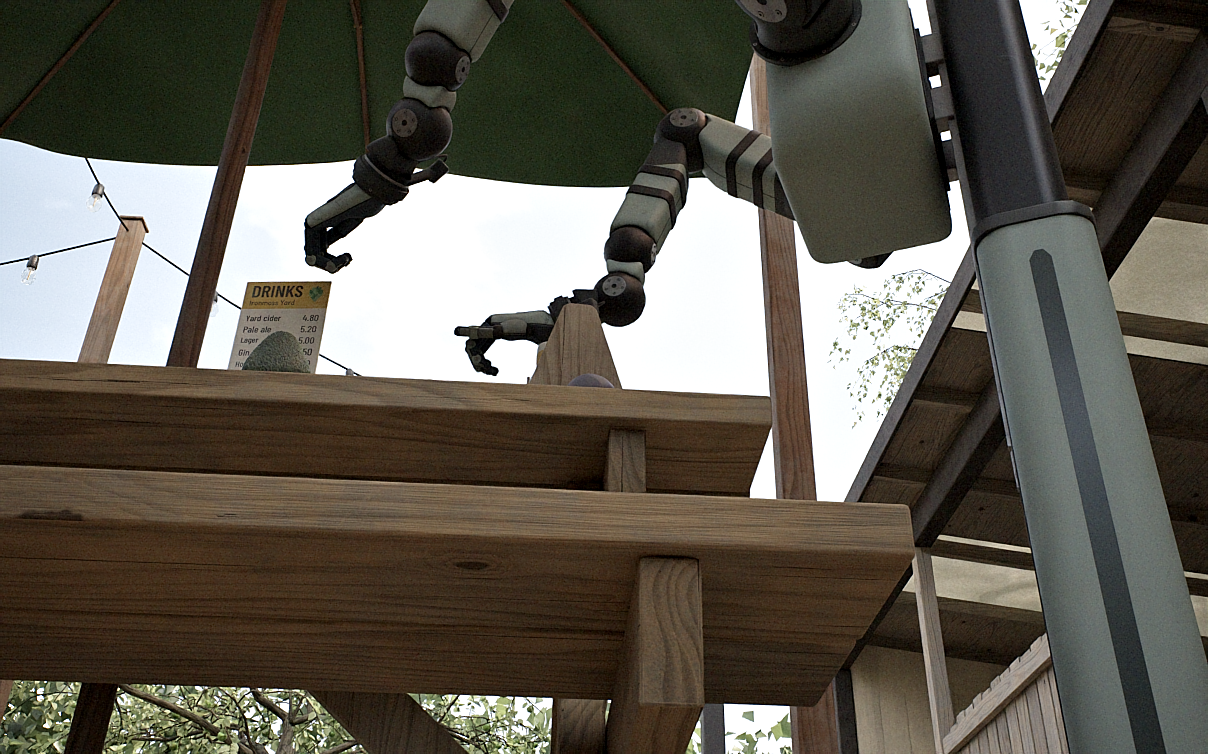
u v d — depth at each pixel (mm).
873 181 1281
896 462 5322
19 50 2684
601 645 820
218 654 841
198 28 2694
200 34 2701
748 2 1241
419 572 721
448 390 1158
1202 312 4261
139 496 679
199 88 2776
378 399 1147
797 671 859
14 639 820
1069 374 1011
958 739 4761
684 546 690
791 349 2504
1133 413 985
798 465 2355
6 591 751
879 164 1259
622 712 770
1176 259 4053
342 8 2708
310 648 830
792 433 2393
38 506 671
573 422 1162
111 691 1331
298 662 853
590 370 1353
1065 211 1096
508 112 2834
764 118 2864
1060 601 923
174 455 1224
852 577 721
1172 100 3279
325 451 1214
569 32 2771
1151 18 3182
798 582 728
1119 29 3204
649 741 699
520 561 707
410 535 681
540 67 2793
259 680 886
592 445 1199
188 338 1577
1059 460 975
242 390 1140
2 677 885
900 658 6839
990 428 4557
